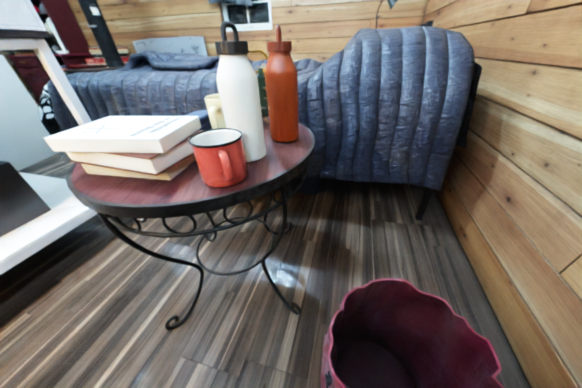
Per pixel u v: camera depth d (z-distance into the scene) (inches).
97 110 42.54
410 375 22.64
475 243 33.40
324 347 15.69
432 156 30.85
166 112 38.00
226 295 30.85
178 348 25.51
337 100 30.52
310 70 43.01
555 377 19.62
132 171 14.31
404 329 20.95
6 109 63.15
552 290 20.87
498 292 27.58
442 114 27.73
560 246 20.61
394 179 34.12
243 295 30.79
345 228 41.53
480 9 40.49
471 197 35.98
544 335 21.09
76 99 31.18
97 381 23.14
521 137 27.02
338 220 43.48
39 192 38.61
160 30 105.01
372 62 29.06
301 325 27.28
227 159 12.19
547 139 23.42
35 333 27.28
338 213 45.29
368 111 29.80
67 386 22.86
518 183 26.56
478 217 33.50
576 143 20.37
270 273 33.68
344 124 31.38
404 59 28.40
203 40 101.24
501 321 26.54
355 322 21.95
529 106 26.36
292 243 38.70
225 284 32.30
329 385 13.52
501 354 24.23
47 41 123.32
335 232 40.71
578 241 19.13
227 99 14.69
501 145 30.41
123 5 102.81
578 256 19.00
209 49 104.30
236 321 27.88
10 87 64.08
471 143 37.95
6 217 29.60
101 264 35.91
